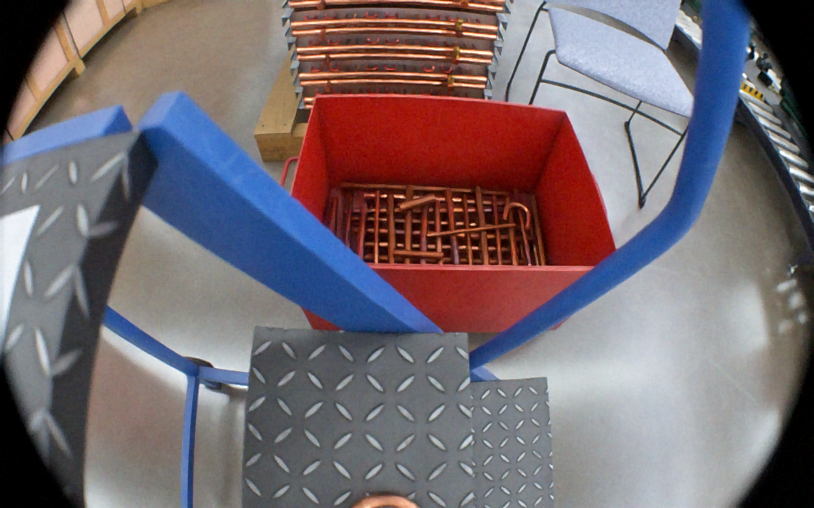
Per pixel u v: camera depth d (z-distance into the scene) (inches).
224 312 33.98
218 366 31.23
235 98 50.73
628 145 49.39
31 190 4.40
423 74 36.25
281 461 11.07
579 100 54.02
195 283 35.31
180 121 5.53
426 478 11.07
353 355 13.21
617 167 46.56
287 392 12.36
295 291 10.76
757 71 64.11
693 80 67.54
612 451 28.17
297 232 8.42
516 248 34.55
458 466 11.31
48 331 3.18
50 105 56.06
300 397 12.31
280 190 8.10
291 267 9.48
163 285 34.91
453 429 11.99
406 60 36.85
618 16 35.71
